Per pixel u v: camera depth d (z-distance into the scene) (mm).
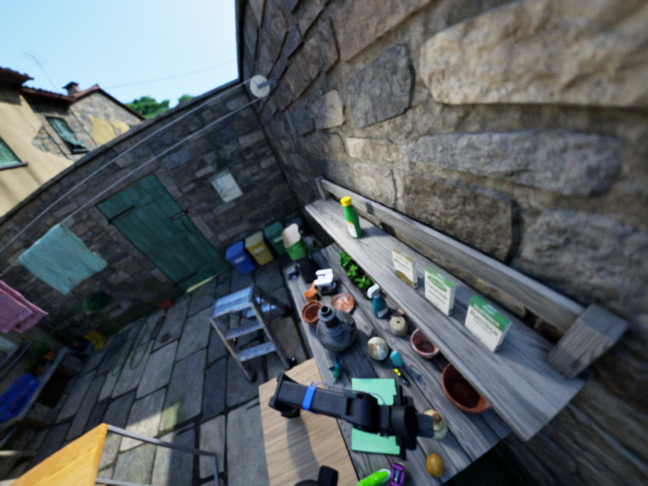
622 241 199
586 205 230
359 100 575
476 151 340
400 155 551
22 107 3624
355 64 517
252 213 3258
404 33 347
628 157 169
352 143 745
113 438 1669
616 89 150
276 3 677
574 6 145
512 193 324
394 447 562
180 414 1701
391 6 327
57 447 1724
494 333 347
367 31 410
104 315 3137
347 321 782
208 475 1245
